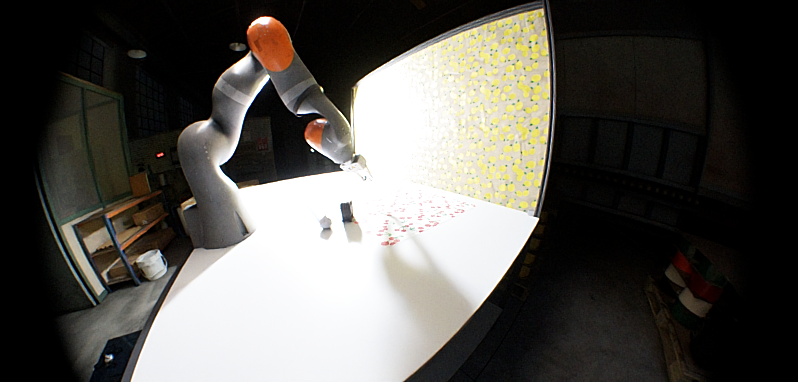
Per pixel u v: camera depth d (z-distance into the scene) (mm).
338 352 215
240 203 532
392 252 484
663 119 702
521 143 682
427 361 205
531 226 597
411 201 908
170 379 86
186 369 113
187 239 1802
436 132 1054
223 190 453
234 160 4383
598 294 949
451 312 288
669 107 609
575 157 1738
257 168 4584
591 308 857
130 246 986
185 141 320
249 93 406
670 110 609
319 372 180
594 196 1618
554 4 2571
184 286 263
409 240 544
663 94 622
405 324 269
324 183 1383
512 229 584
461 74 810
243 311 253
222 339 186
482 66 708
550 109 524
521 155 695
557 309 956
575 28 2503
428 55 929
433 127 1062
